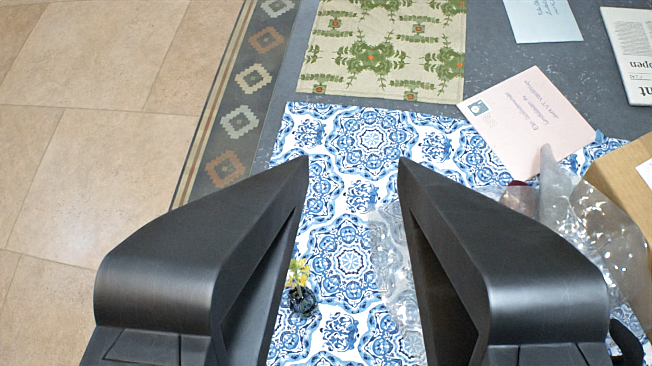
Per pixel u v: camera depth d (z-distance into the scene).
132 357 0.071
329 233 0.659
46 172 1.748
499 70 0.743
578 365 0.067
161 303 0.073
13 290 1.547
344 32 0.813
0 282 1.567
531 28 0.772
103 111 1.839
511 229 0.089
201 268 0.076
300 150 0.722
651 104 0.677
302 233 0.664
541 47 0.754
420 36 0.789
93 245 1.585
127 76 1.903
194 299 0.073
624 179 0.522
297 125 0.742
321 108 0.750
